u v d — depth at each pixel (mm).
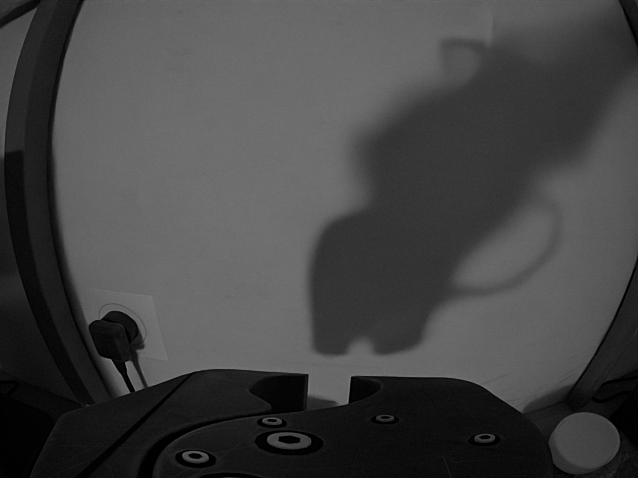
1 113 171
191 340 241
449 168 201
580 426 218
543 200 207
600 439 180
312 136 194
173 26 163
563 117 185
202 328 237
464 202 208
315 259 219
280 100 186
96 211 206
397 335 241
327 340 241
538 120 187
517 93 181
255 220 210
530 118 187
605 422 192
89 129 186
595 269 229
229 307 231
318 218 211
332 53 175
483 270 225
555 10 148
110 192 202
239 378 67
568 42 159
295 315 233
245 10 162
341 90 184
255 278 223
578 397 266
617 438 153
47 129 175
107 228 210
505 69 175
